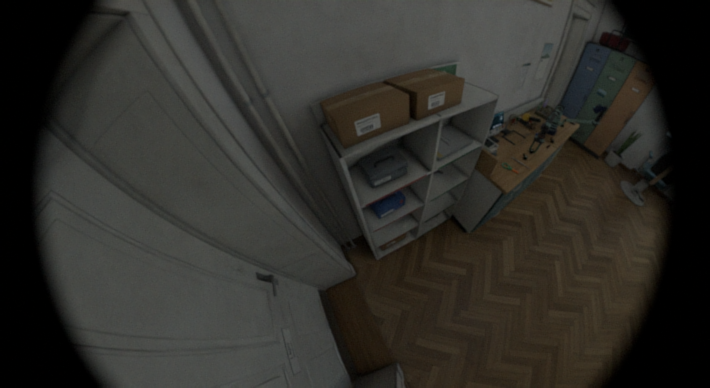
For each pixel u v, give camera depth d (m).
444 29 0.665
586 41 1.030
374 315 1.425
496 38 0.770
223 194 0.467
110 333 0.128
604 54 0.875
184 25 0.299
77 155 0.159
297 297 1.073
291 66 0.595
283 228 0.706
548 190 1.667
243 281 0.663
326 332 1.131
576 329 0.719
